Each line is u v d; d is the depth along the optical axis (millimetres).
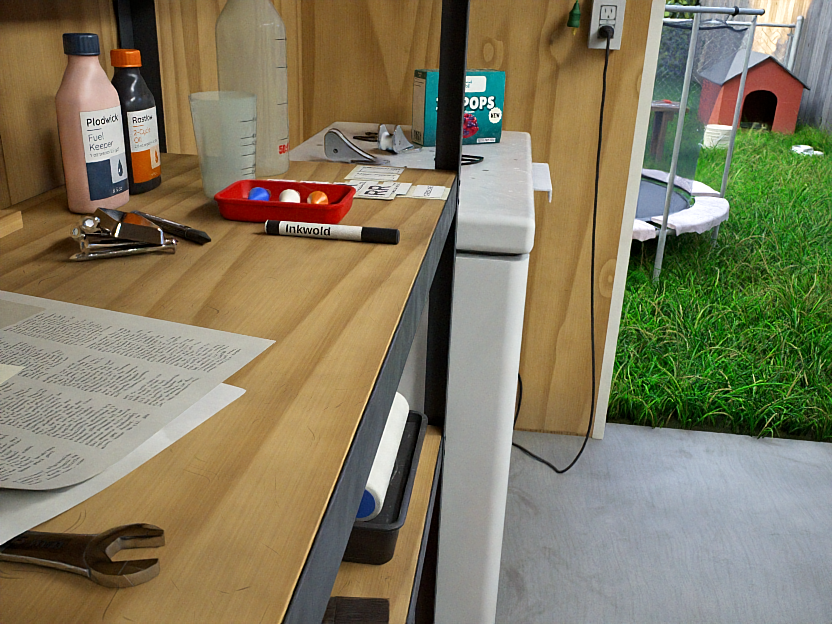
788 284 3341
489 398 1247
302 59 1944
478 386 1241
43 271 647
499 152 1611
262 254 709
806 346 2823
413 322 658
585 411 2210
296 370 495
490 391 1242
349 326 563
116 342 522
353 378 488
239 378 482
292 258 701
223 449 407
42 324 545
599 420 2215
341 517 395
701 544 1815
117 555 329
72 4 934
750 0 9908
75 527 344
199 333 541
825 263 3532
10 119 837
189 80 1287
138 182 886
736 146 6437
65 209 825
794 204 4652
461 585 1392
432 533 1319
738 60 7642
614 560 1752
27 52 856
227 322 562
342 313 586
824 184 5290
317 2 1890
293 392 468
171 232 749
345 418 442
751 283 3422
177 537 341
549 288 2088
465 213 1151
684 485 2036
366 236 747
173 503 363
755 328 2742
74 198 800
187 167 1038
